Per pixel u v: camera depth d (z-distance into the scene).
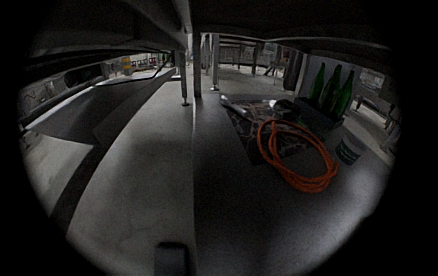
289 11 0.186
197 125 0.380
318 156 0.221
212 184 0.195
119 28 0.064
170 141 0.582
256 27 0.421
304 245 0.053
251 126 0.375
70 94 0.345
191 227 0.223
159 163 0.446
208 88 1.474
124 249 0.103
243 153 0.270
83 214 0.130
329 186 0.131
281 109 0.447
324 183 0.144
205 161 0.249
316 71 0.684
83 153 0.377
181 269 0.089
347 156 0.153
